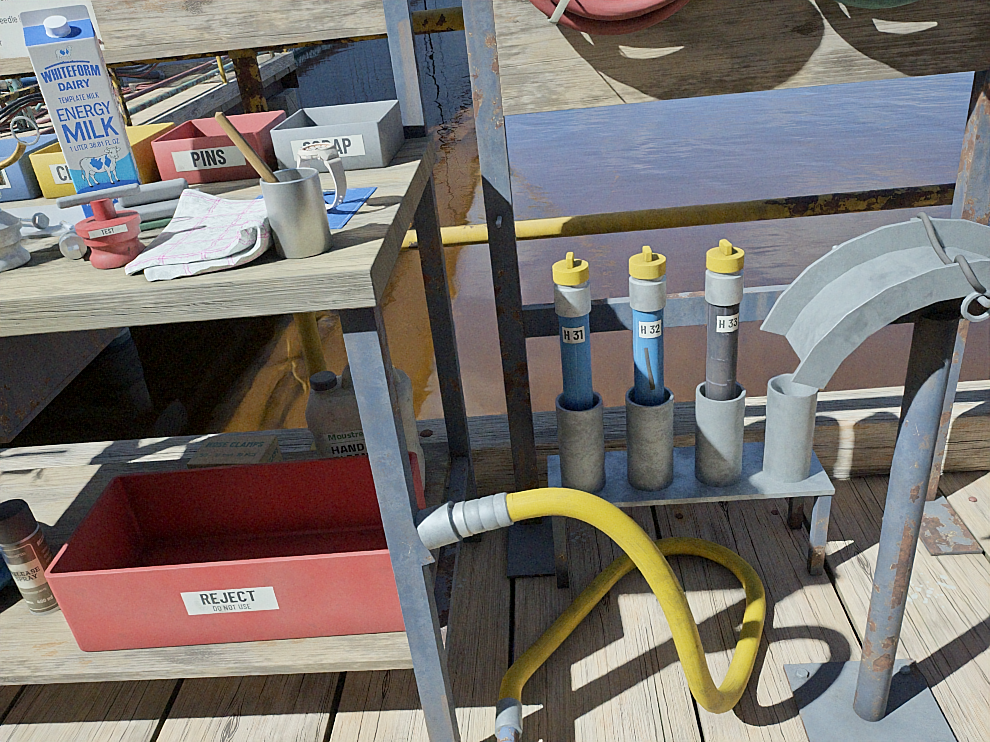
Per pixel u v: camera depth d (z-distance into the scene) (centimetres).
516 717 125.7
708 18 130.1
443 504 105.1
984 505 173.3
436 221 144.5
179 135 132.8
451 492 157.9
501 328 158.5
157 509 145.0
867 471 184.7
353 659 120.6
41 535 132.7
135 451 199.3
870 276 98.9
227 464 156.7
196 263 89.4
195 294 87.1
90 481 170.7
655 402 147.4
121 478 141.8
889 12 128.7
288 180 91.6
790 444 148.7
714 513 180.1
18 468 197.8
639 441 150.2
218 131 138.2
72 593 120.9
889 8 128.4
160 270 88.1
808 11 129.1
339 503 144.0
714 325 140.3
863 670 126.2
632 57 133.3
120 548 140.9
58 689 154.0
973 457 181.6
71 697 152.0
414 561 106.5
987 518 169.7
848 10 128.8
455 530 104.0
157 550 146.8
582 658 148.2
